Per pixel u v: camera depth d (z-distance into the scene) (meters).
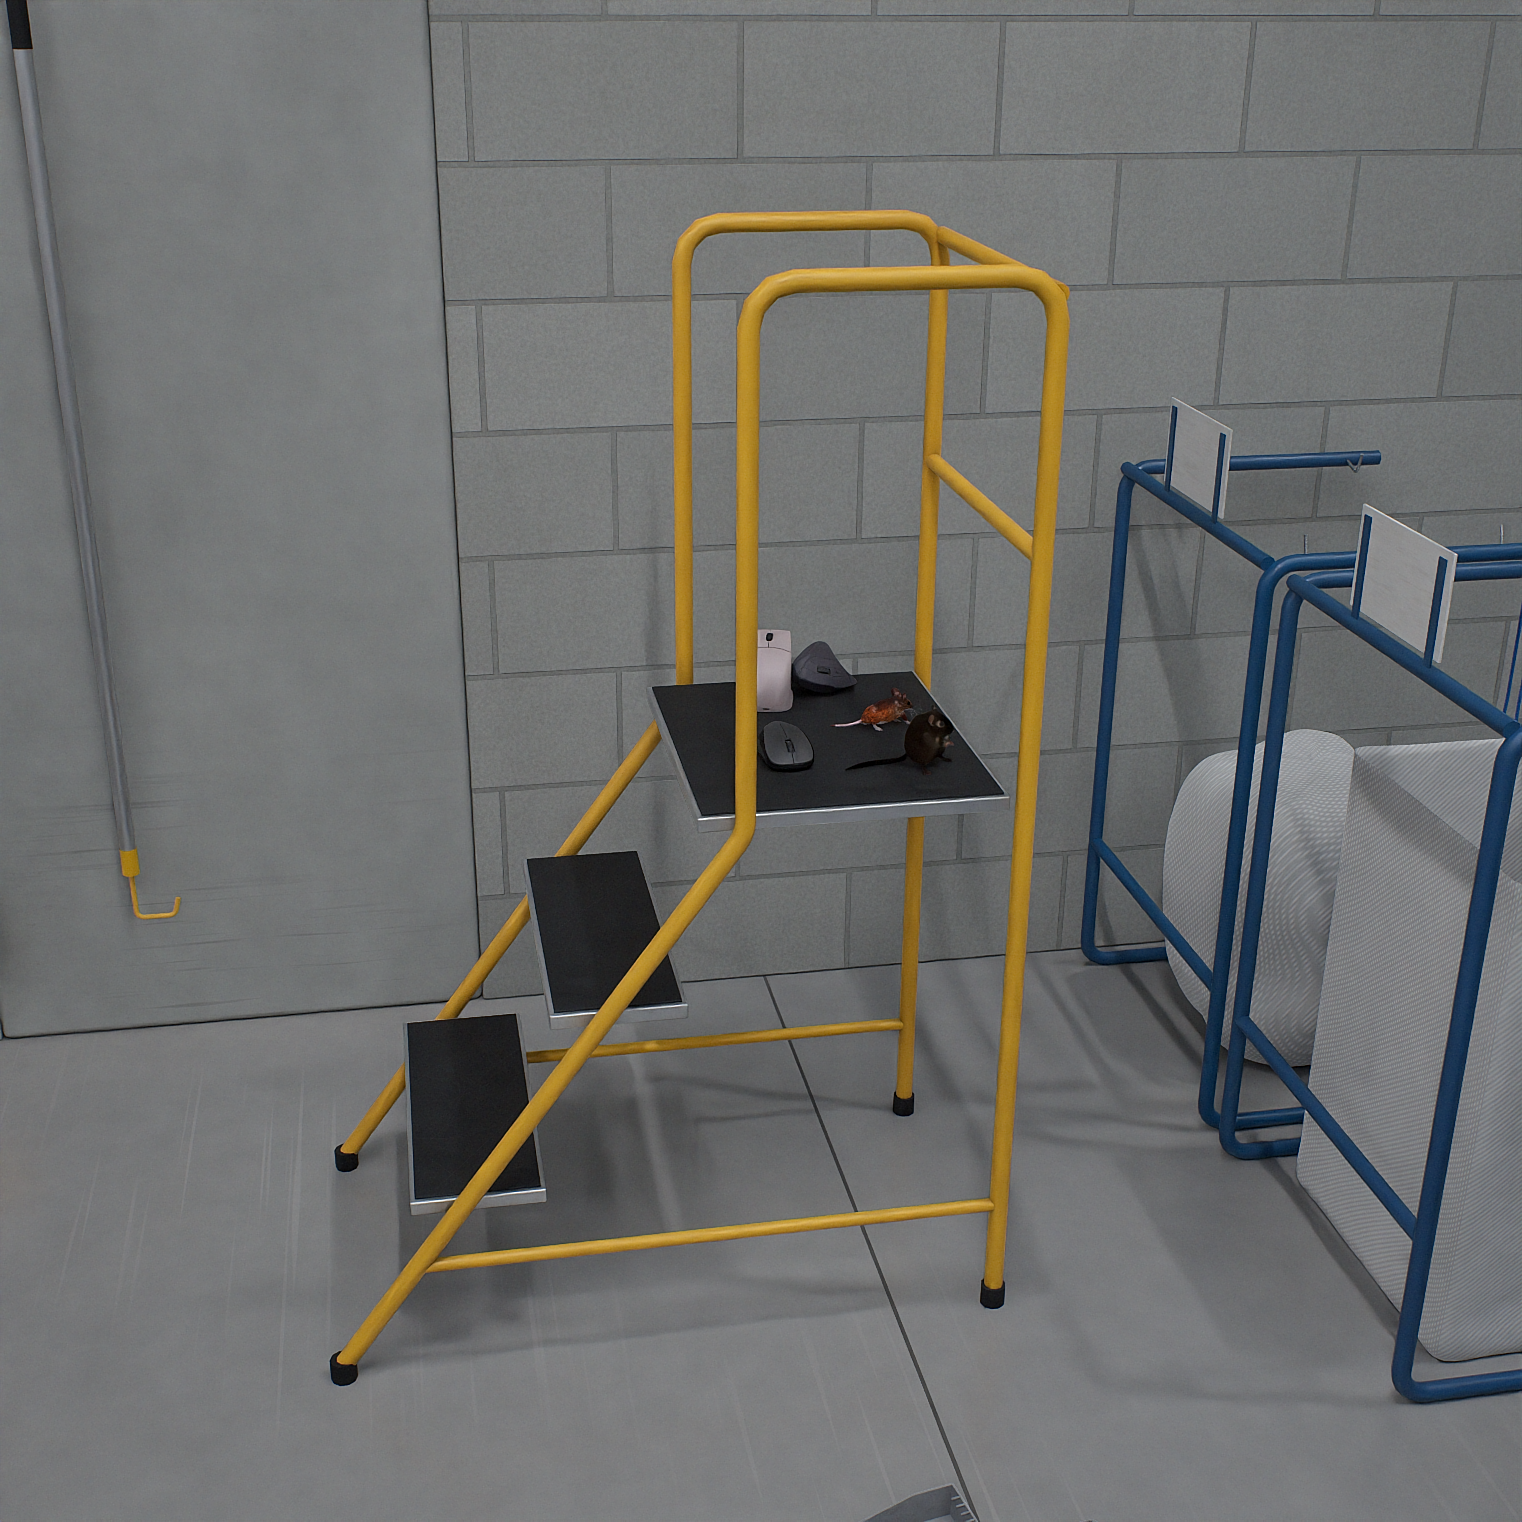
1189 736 3.417
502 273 2.892
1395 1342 2.413
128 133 2.724
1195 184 3.034
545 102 2.810
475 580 3.068
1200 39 2.948
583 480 3.038
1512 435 3.305
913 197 2.961
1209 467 2.809
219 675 3.052
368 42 2.736
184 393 2.875
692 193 2.898
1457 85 3.050
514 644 3.121
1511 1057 2.329
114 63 2.686
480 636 3.106
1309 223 3.093
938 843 3.408
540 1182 2.450
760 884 3.374
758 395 2.072
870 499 3.137
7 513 2.895
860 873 3.402
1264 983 3.049
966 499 2.457
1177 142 3.003
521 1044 2.759
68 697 3.021
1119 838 3.472
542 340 2.942
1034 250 3.028
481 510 3.026
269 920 3.230
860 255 2.980
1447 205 3.124
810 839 3.358
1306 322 3.157
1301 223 3.090
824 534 3.146
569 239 2.891
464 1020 2.814
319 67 2.736
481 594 3.079
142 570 2.965
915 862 2.869
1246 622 3.350
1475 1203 2.411
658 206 2.896
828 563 3.167
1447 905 2.408
